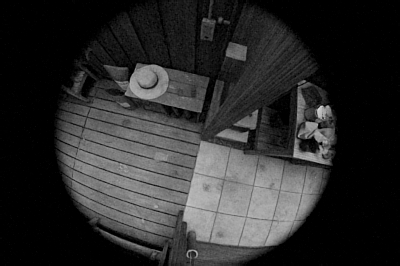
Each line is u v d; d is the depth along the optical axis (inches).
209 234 52.81
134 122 60.02
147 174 56.50
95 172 55.73
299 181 57.42
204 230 53.07
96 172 55.76
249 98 10.79
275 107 55.04
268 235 52.97
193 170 59.70
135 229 52.30
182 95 43.36
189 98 43.51
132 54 41.33
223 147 59.13
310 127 26.05
